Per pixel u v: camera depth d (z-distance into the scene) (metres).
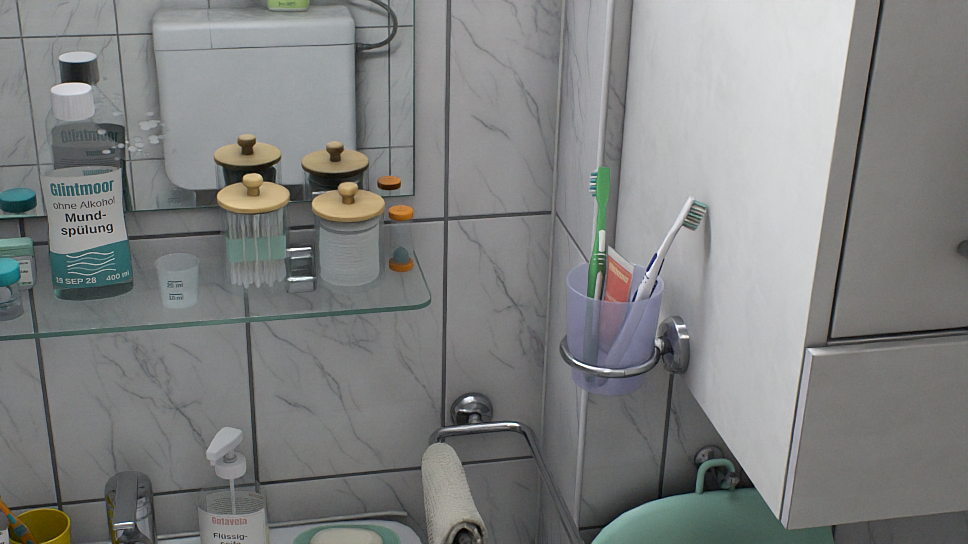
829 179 0.814
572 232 1.323
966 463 0.920
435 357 1.432
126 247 1.235
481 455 1.499
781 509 0.920
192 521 1.458
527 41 1.299
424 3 1.261
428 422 1.466
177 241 1.314
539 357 1.459
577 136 1.282
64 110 1.163
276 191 1.249
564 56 1.308
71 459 1.394
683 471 1.390
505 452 1.504
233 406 1.407
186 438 1.412
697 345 1.056
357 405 1.437
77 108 1.163
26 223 1.274
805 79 0.835
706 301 1.029
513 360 1.454
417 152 1.325
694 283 1.053
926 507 0.930
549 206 1.382
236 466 1.350
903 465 0.909
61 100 1.158
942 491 0.927
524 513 1.547
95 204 1.200
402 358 1.424
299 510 1.481
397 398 1.444
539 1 1.284
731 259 0.974
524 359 1.456
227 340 1.372
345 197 1.256
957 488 0.928
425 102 1.304
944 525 1.500
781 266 0.889
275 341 1.383
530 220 1.384
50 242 1.214
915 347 0.868
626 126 1.195
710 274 1.017
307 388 1.415
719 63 0.971
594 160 1.231
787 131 0.866
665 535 1.366
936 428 0.901
